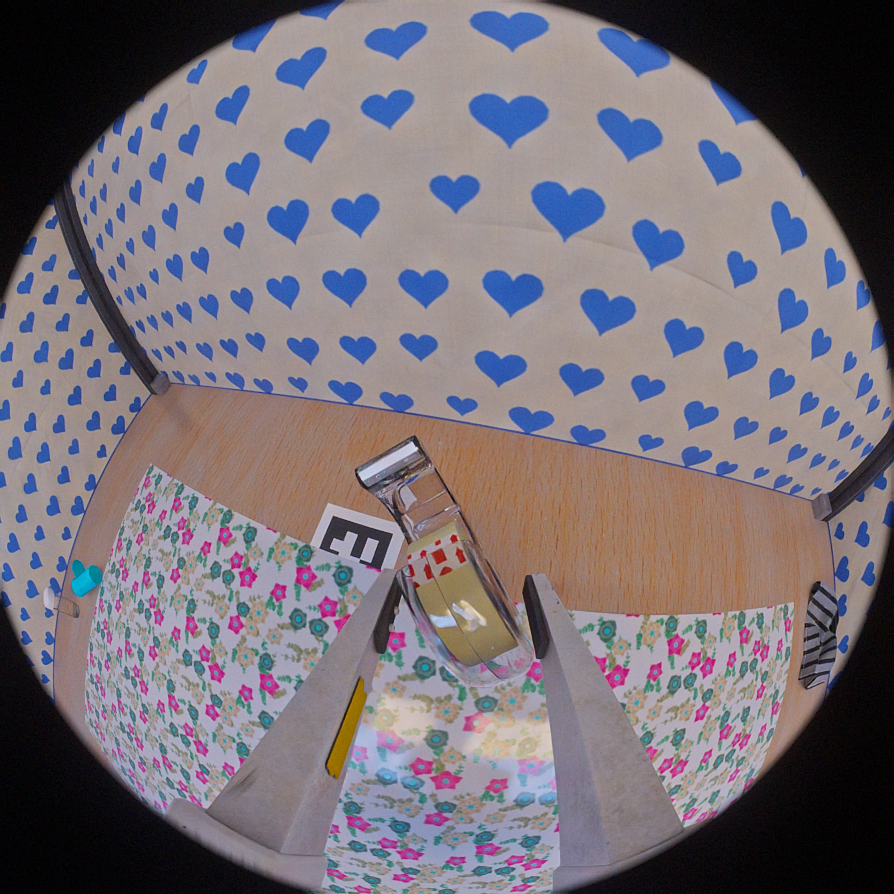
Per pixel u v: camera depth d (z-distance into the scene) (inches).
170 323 12.79
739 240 3.54
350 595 9.93
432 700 7.62
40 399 6.58
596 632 8.38
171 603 9.19
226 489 12.89
